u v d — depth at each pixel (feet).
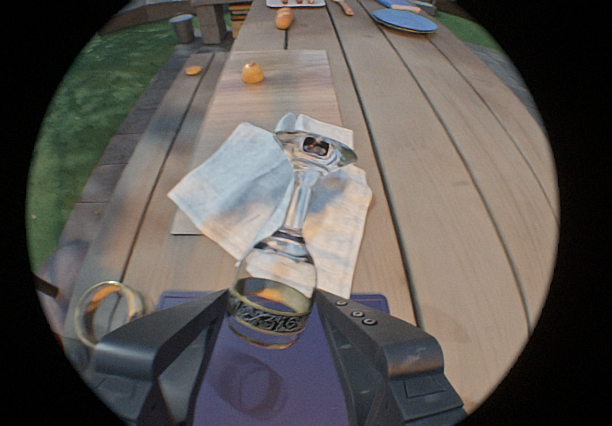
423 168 1.123
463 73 1.718
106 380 0.177
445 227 0.945
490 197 1.030
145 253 1.928
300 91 1.464
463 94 1.525
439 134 1.268
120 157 4.609
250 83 1.523
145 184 2.336
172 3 9.321
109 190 4.156
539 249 0.878
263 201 0.939
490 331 0.719
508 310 0.753
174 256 0.879
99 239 1.993
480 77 1.709
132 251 1.979
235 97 1.432
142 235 2.020
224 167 1.099
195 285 0.821
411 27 2.155
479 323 0.737
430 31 2.126
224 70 1.654
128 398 0.166
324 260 0.864
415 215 0.977
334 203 0.941
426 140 1.237
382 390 0.210
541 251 0.872
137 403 0.164
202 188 1.037
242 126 1.151
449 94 1.512
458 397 0.178
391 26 2.083
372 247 0.899
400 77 1.613
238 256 0.872
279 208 0.892
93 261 1.877
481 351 0.686
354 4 2.705
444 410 0.168
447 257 0.874
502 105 1.490
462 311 0.763
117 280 1.795
